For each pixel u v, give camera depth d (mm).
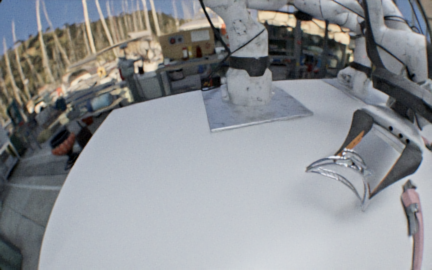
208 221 186
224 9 276
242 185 229
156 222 186
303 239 143
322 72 2072
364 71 414
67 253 110
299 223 163
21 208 721
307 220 163
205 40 2219
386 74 108
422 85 57
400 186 135
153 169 273
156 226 181
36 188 1136
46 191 1136
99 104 1899
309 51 3044
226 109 417
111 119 489
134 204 210
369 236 106
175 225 182
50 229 133
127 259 134
